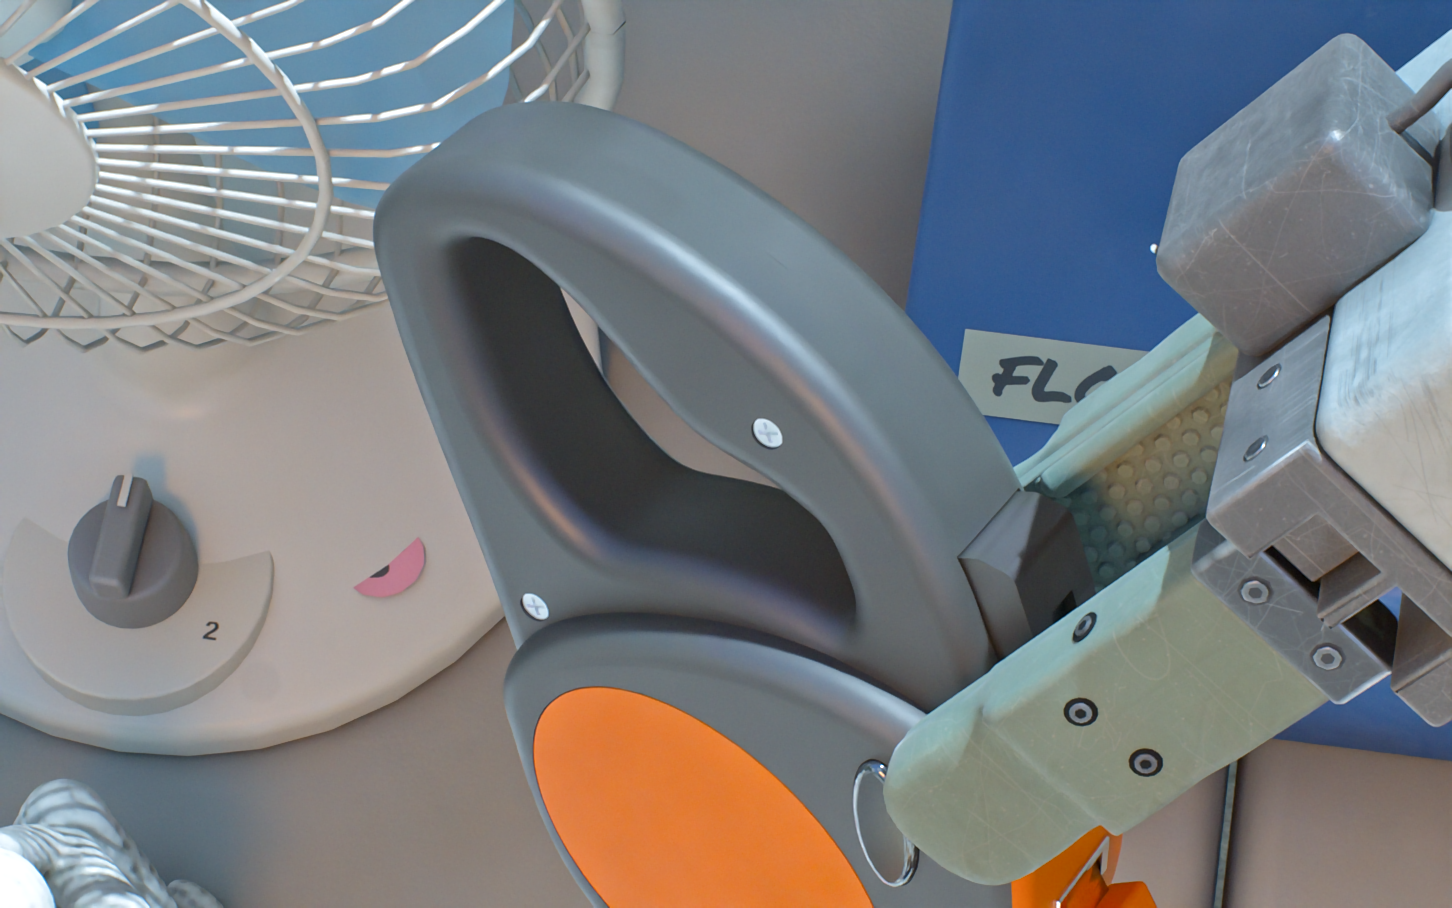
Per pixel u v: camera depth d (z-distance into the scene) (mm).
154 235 698
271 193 933
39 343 912
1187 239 494
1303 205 485
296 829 886
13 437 905
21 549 894
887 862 565
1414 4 874
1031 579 542
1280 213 487
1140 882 582
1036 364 831
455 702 900
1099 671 509
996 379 830
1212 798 886
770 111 977
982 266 844
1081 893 579
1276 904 869
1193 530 507
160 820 888
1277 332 498
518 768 892
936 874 563
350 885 879
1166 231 502
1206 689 506
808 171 968
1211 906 879
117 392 899
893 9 991
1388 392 463
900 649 551
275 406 899
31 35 684
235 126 657
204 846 885
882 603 548
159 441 896
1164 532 575
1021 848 536
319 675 887
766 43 987
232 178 936
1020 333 836
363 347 911
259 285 713
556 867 880
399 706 900
